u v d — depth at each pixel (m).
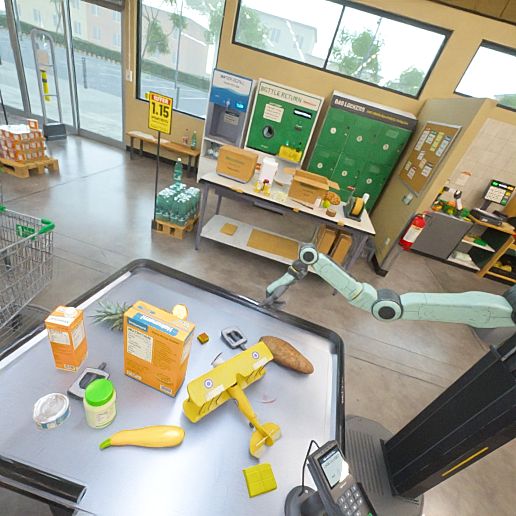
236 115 4.678
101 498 0.663
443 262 4.876
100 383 0.749
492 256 4.608
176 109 5.015
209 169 4.861
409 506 1.349
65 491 0.633
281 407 0.969
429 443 1.256
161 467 0.742
